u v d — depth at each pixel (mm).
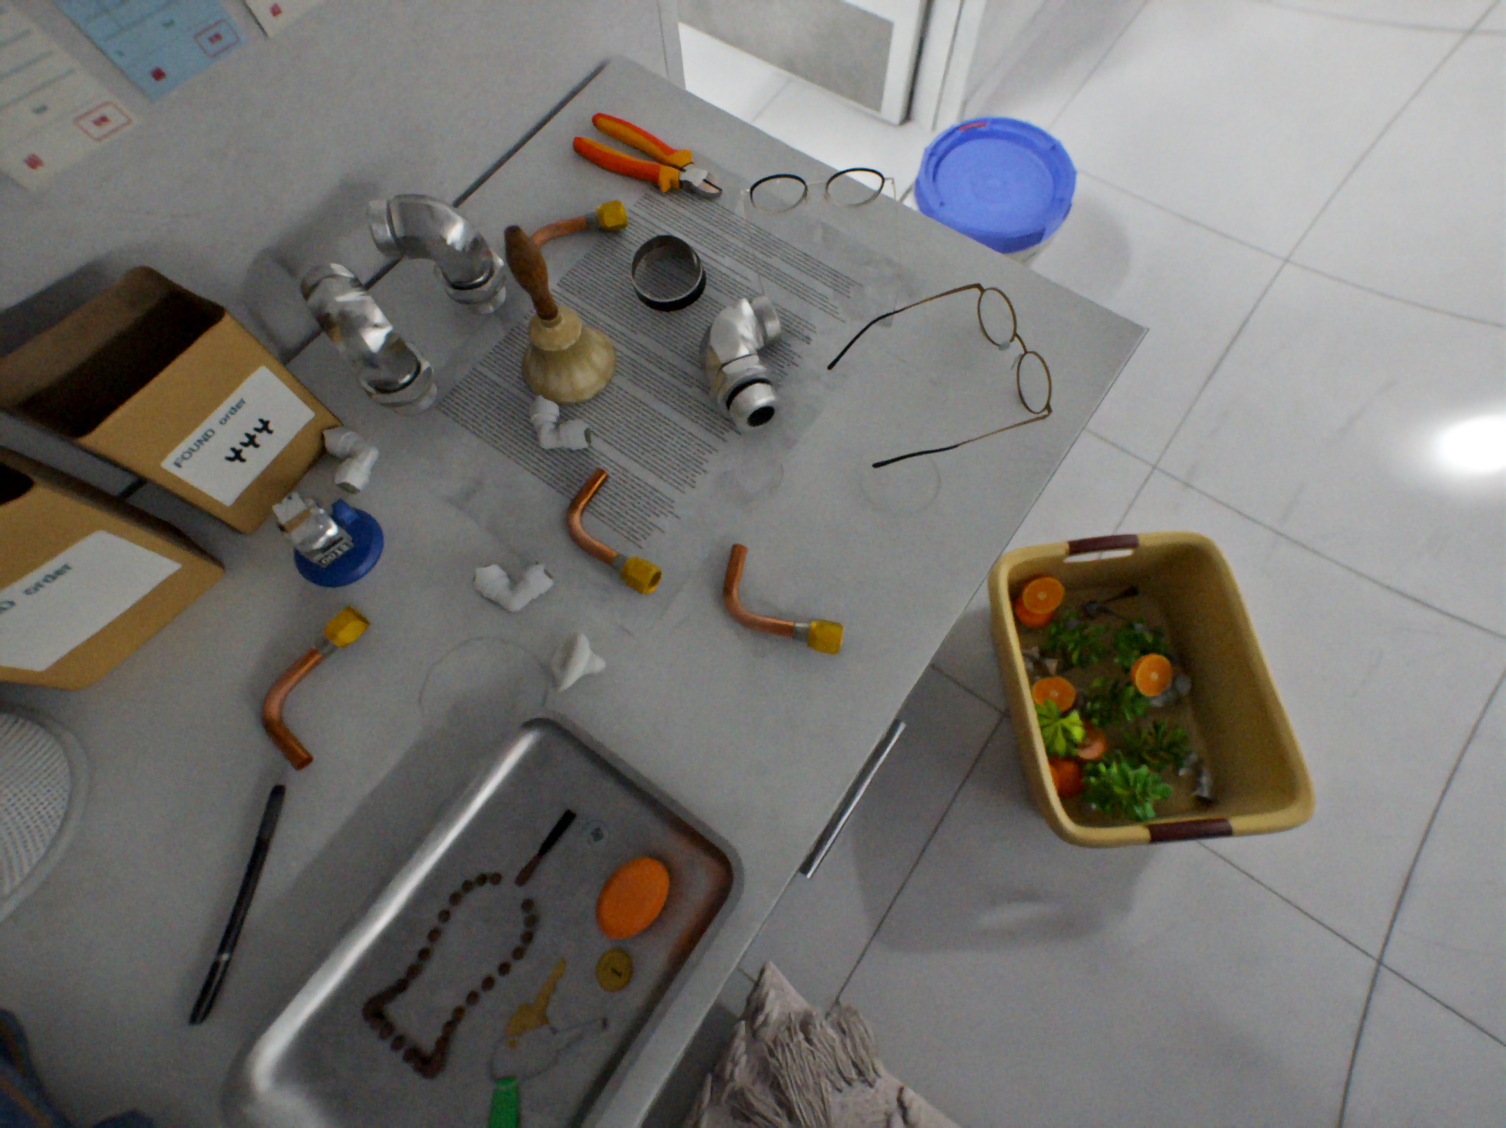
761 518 649
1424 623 1510
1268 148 1920
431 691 603
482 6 700
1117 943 1325
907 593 623
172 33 551
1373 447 1639
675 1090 1263
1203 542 1364
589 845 556
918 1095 1187
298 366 709
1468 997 1314
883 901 1351
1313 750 1430
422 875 550
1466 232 1809
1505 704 1460
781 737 585
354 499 661
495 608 625
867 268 737
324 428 662
